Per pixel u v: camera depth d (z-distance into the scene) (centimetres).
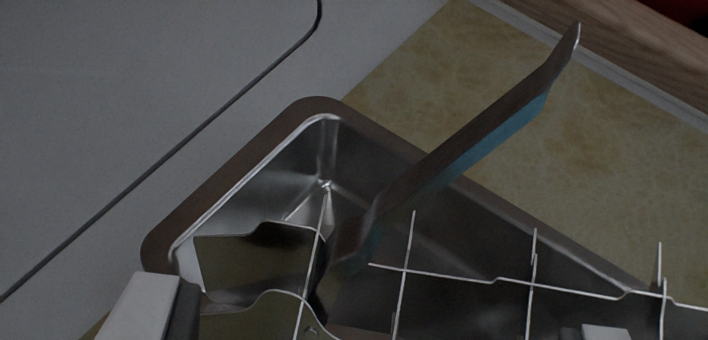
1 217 71.9
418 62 80.2
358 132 72.5
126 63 79.2
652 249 72.7
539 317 63.0
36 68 78.6
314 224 72.3
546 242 68.6
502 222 69.5
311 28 81.9
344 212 72.9
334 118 73.0
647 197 74.9
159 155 75.1
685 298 70.8
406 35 81.9
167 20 81.5
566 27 82.0
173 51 80.0
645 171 76.0
